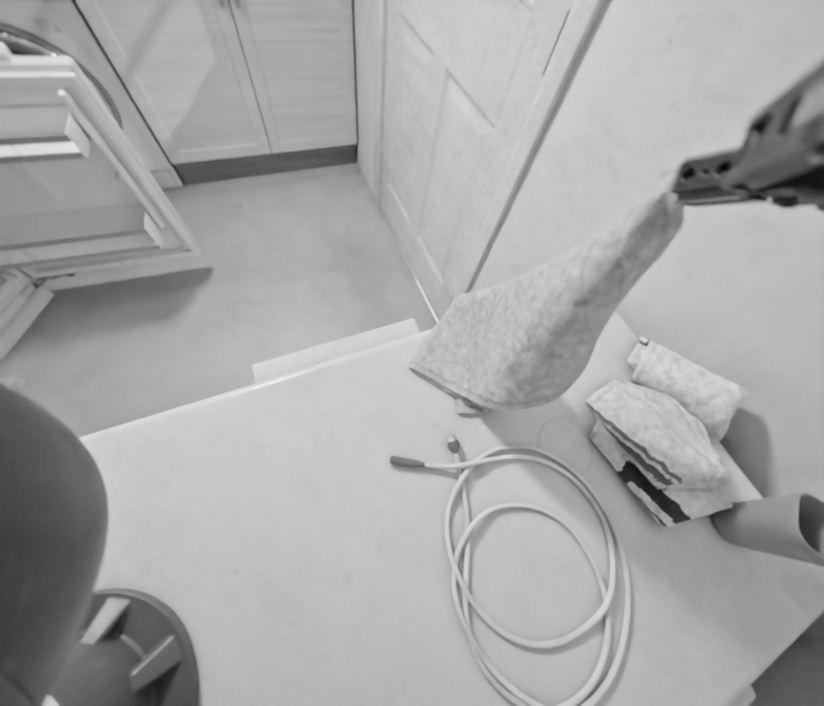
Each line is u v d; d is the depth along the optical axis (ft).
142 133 4.654
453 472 1.285
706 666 1.097
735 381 1.504
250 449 1.226
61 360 3.940
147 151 4.864
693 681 1.074
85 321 4.209
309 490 1.187
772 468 1.469
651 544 1.257
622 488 1.345
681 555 1.253
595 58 1.659
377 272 5.241
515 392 1.059
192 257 4.900
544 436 1.406
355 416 1.338
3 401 0.267
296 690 0.940
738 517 1.228
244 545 1.085
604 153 1.761
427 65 3.162
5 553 0.218
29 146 2.760
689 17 1.282
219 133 4.988
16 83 2.485
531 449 1.352
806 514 1.156
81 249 3.632
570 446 1.401
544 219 2.304
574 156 1.936
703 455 1.219
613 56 1.578
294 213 5.612
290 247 5.245
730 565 1.259
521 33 2.038
